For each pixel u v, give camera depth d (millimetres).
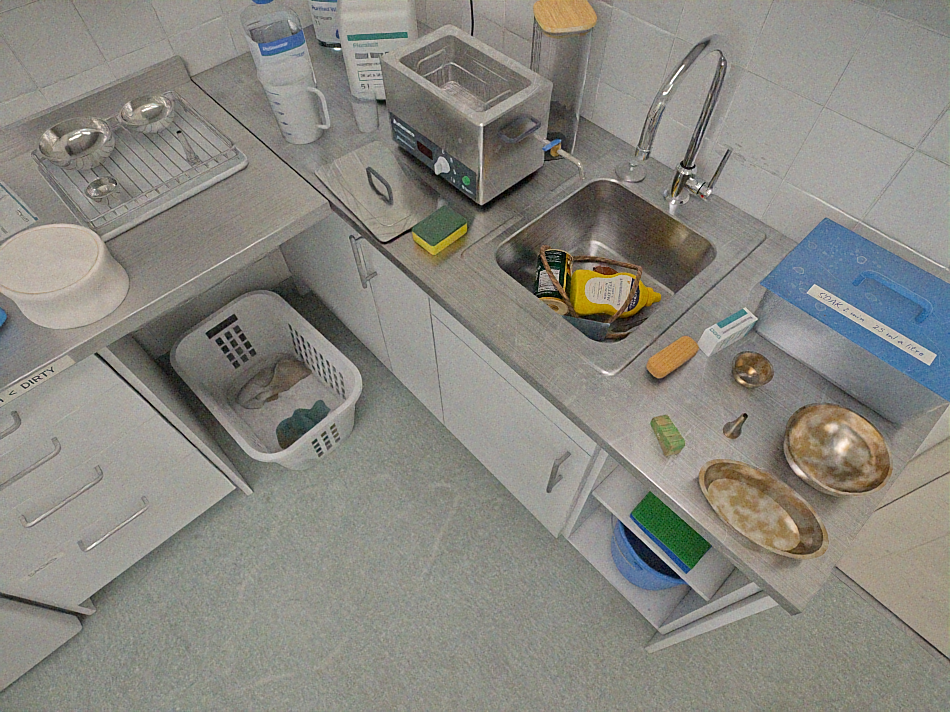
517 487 1526
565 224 1235
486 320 1008
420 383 1643
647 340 977
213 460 1527
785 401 915
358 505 1744
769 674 1490
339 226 1358
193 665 1512
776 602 858
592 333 1156
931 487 1222
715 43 840
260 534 1699
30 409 1026
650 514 1167
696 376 942
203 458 1462
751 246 1093
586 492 1228
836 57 874
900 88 836
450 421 1641
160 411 1278
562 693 1471
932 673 1488
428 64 1169
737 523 807
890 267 909
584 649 1525
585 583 1616
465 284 1053
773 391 925
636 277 1181
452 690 1476
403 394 1954
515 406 1189
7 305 1035
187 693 1478
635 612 1574
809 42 889
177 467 1413
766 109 1001
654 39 1082
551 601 1591
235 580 1628
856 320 852
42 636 1419
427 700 1465
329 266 1636
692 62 828
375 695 1472
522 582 1619
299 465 1737
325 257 1611
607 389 930
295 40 1266
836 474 845
